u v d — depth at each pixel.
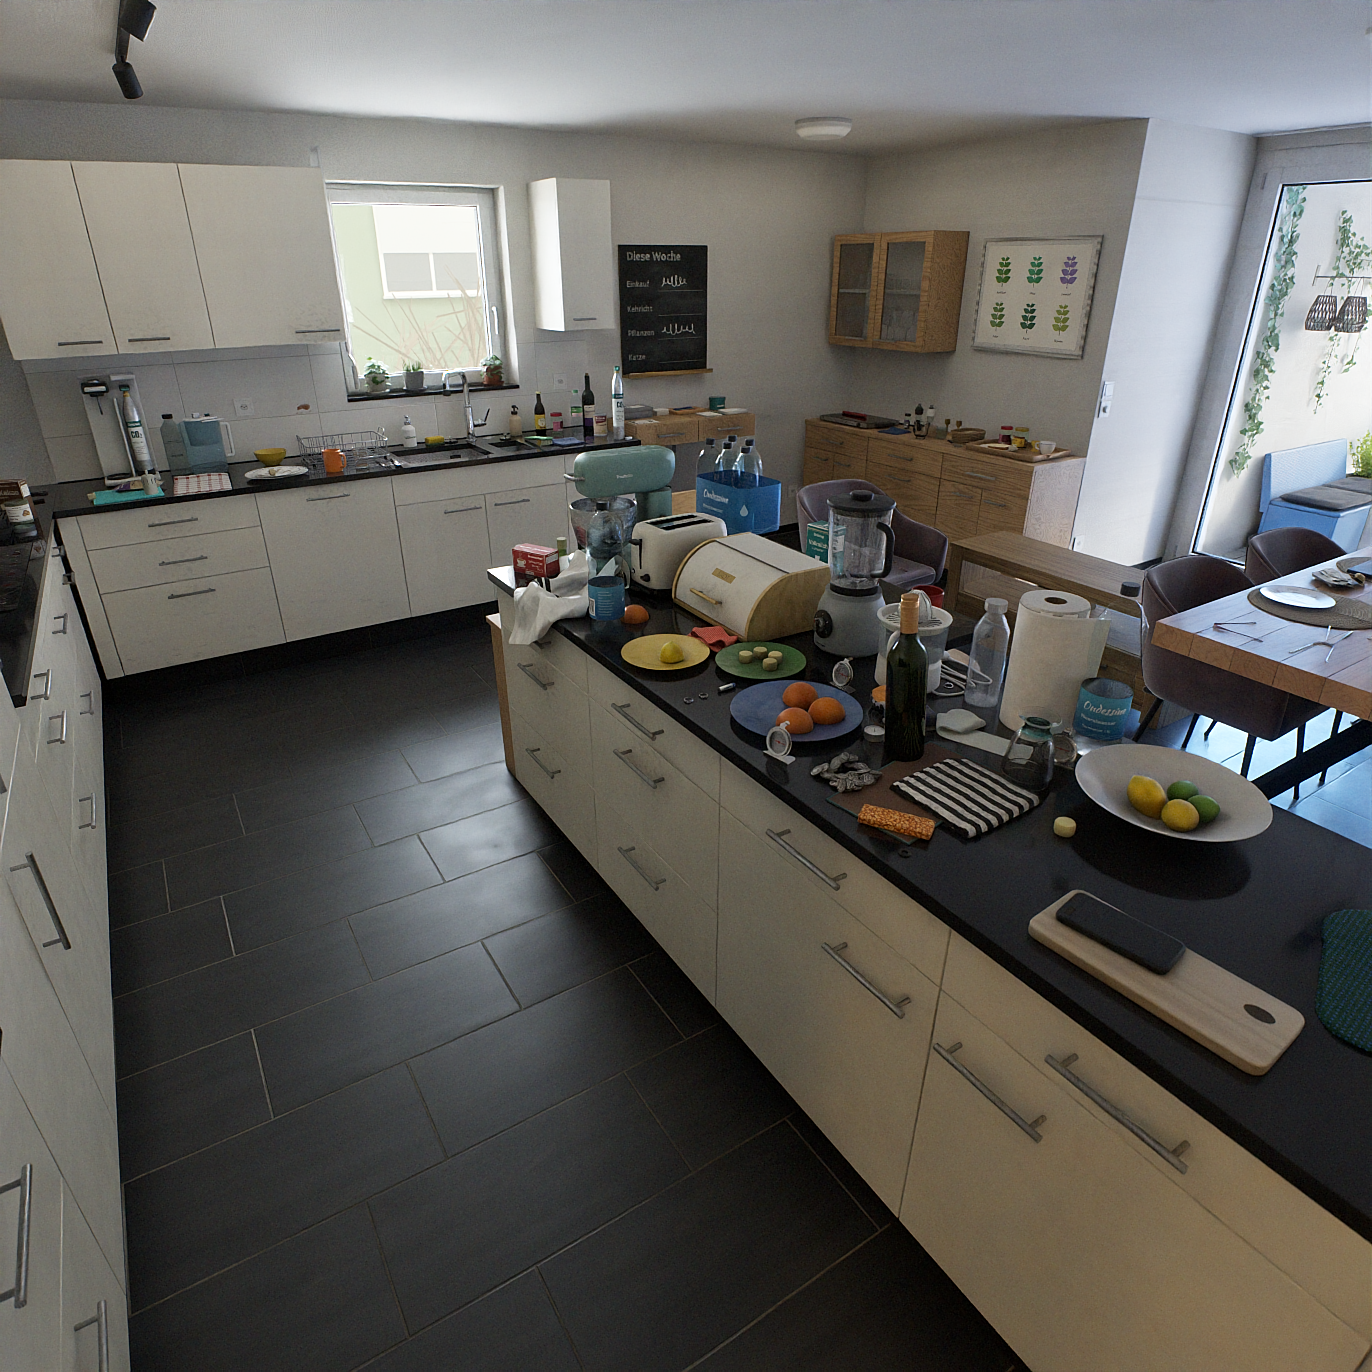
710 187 4.963
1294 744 3.426
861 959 1.475
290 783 3.218
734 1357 1.496
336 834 2.924
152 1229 1.700
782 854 1.612
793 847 1.574
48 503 3.485
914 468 5.167
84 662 3.291
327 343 4.204
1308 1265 0.899
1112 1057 1.063
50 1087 1.369
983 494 4.784
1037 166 4.513
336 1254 1.659
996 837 1.382
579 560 2.500
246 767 3.323
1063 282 4.535
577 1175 1.810
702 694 1.856
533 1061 2.077
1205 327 4.834
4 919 1.380
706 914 1.948
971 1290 1.426
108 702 3.837
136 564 3.603
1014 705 1.684
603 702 2.162
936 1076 1.373
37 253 3.239
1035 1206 1.245
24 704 1.889
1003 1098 1.251
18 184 3.136
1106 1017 1.045
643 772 2.056
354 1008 2.228
